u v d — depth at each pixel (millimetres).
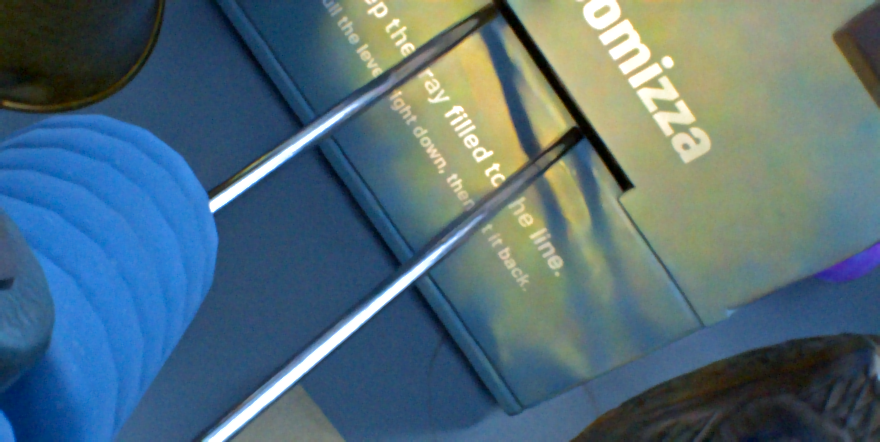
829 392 470
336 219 531
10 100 473
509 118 490
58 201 102
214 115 517
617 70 468
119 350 97
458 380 538
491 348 525
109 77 493
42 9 458
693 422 484
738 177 464
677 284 486
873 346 462
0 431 79
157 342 106
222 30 531
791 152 455
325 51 510
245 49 534
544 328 513
